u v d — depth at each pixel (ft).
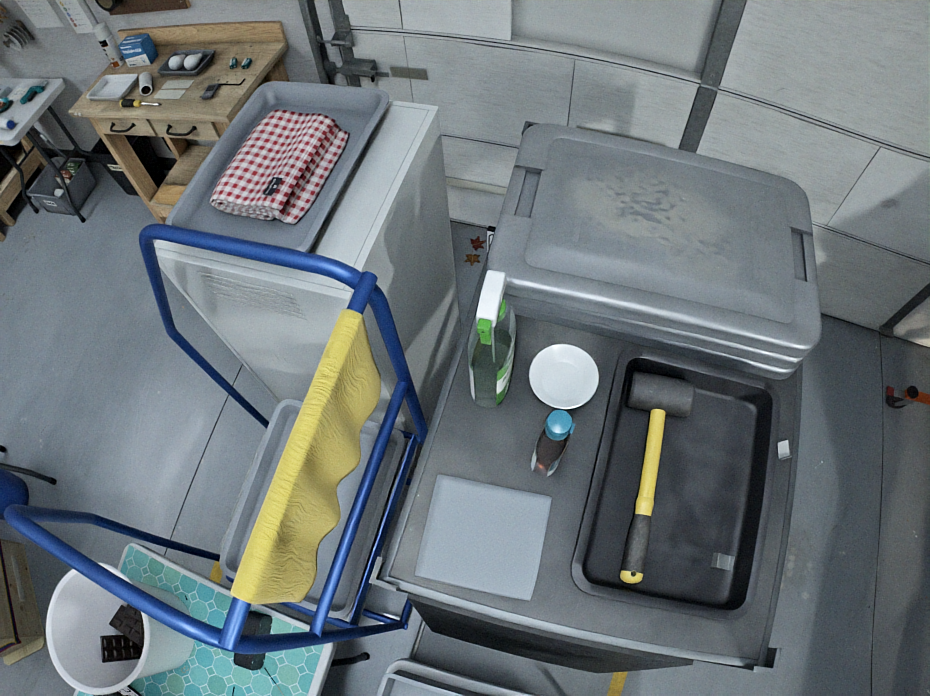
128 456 6.983
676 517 2.585
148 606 1.729
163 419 7.204
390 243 3.581
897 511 5.904
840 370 6.871
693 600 2.386
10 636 5.319
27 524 1.876
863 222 5.509
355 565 3.931
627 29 4.781
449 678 3.568
